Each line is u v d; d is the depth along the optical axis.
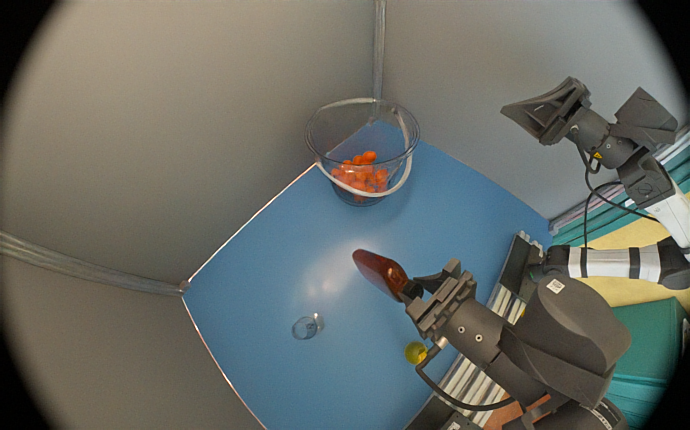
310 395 0.372
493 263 0.494
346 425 0.329
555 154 0.391
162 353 0.288
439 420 0.286
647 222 0.265
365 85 0.665
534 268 0.391
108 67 0.135
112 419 0.100
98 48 0.106
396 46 0.520
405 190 0.647
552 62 0.251
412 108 0.683
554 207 0.488
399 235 0.567
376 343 0.428
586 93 0.118
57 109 0.098
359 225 0.594
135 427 0.120
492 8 0.259
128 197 0.271
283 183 0.665
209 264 0.562
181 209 0.399
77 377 0.096
